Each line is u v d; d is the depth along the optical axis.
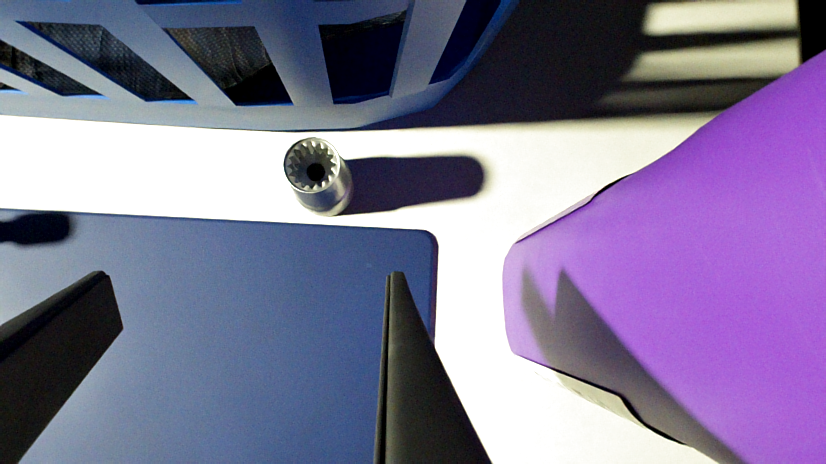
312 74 0.179
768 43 0.284
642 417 0.124
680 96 0.278
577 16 0.284
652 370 0.107
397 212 0.266
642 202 0.111
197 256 0.259
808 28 0.437
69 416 0.247
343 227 0.262
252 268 0.259
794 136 0.068
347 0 0.128
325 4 0.129
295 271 0.259
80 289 0.122
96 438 0.245
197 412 0.248
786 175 0.069
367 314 0.256
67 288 0.121
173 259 0.258
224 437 0.247
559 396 0.255
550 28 0.282
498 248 0.264
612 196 0.133
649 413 0.117
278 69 0.173
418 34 0.157
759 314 0.074
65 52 0.162
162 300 0.255
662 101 0.278
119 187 0.265
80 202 0.263
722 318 0.082
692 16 0.285
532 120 0.275
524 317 0.211
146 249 0.259
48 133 0.268
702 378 0.089
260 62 0.230
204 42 0.241
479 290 0.261
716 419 0.088
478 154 0.271
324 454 0.247
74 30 0.251
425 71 0.196
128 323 0.253
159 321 0.254
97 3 0.126
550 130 0.274
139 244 0.259
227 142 0.269
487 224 0.266
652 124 0.276
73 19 0.137
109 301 0.131
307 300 0.257
